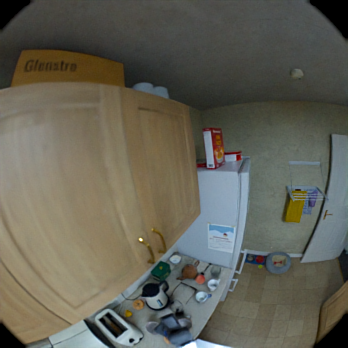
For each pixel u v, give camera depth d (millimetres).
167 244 563
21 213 141
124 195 382
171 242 590
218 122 1578
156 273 827
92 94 271
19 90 101
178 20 211
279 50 250
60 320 108
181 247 1129
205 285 739
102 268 297
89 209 290
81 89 241
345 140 430
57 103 198
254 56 375
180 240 1106
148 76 618
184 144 669
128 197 395
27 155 158
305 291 521
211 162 805
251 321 600
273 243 1450
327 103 538
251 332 446
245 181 653
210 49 386
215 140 788
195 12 168
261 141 1314
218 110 1523
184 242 1083
